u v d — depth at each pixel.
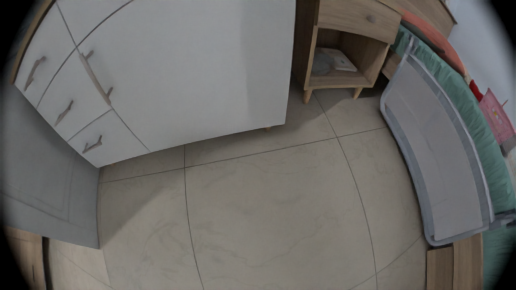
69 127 0.232
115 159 0.477
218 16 0.217
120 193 0.529
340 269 0.393
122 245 0.407
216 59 0.302
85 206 0.375
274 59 0.333
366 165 0.576
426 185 0.384
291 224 0.490
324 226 0.479
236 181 0.566
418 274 0.267
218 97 0.396
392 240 0.408
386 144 0.619
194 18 0.205
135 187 0.548
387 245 0.403
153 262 0.398
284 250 0.448
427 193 0.372
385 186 0.525
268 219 0.502
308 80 0.565
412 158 0.473
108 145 0.399
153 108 0.358
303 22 0.413
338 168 0.577
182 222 0.492
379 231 0.440
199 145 0.639
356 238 0.443
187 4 0.173
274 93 0.425
